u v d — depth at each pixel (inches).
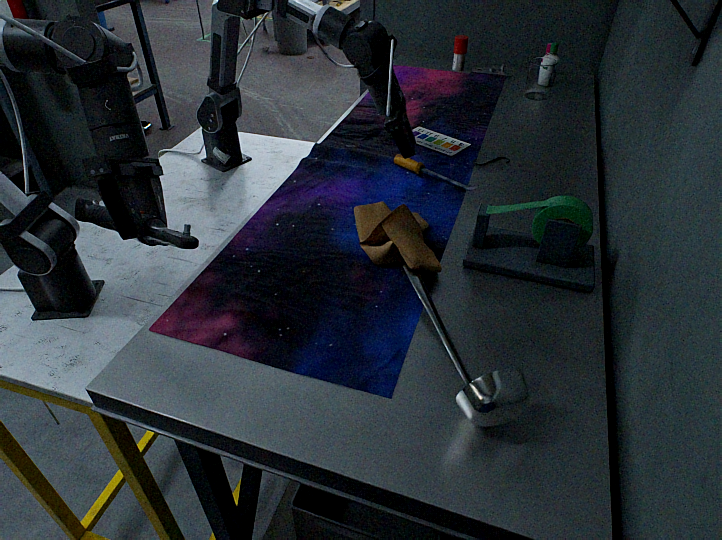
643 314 23.51
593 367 25.77
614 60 50.62
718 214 17.68
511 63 65.32
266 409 23.80
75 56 21.71
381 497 21.35
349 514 45.42
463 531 20.76
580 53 62.02
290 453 22.04
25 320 31.92
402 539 43.76
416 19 65.92
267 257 32.75
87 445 60.52
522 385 21.32
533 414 23.59
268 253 33.10
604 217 37.86
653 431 19.20
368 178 40.76
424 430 22.93
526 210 37.26
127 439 30.52
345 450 22.15
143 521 53.59
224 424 23.17
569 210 28.98
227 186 44.96
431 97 54.75
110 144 22.86
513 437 22.65
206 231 39.53
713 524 13.62
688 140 22.62
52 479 57.22
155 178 25.90
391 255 31.30
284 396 24.37
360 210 34.13
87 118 22.91
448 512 20.24
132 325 31.58
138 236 23.26
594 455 21.98
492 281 31.00
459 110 51.93
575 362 26.02
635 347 23.61
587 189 39.62
